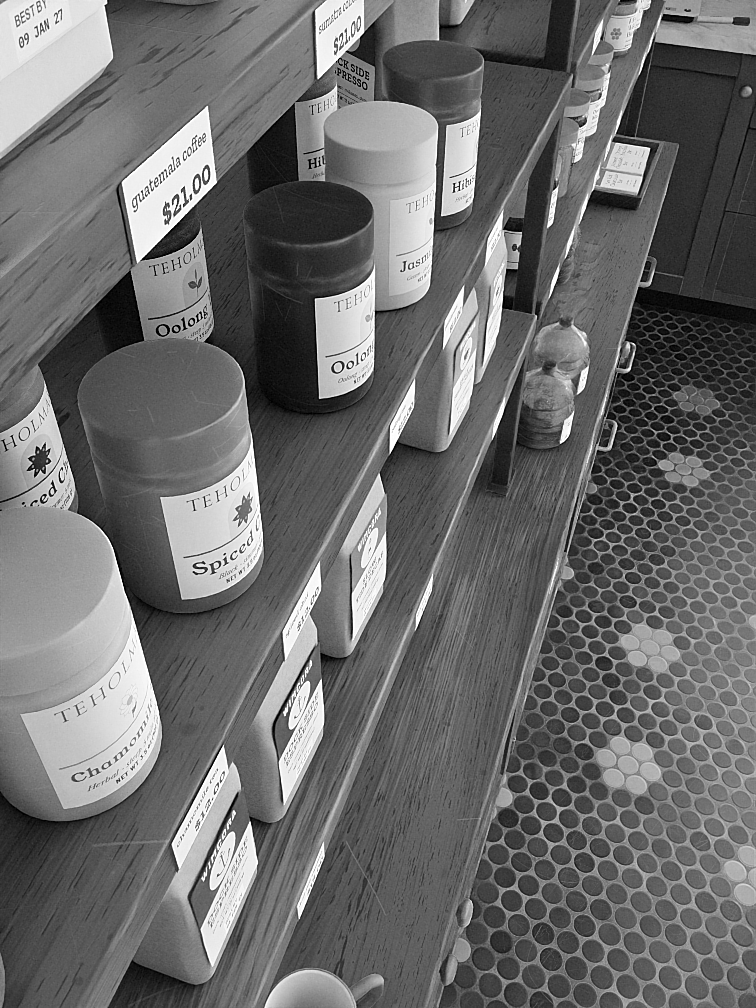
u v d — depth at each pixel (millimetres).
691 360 3012
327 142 616
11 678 337
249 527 477
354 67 799
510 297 1217
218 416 418
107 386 432
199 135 285
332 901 981
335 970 934
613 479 2634
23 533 369
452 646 1205
